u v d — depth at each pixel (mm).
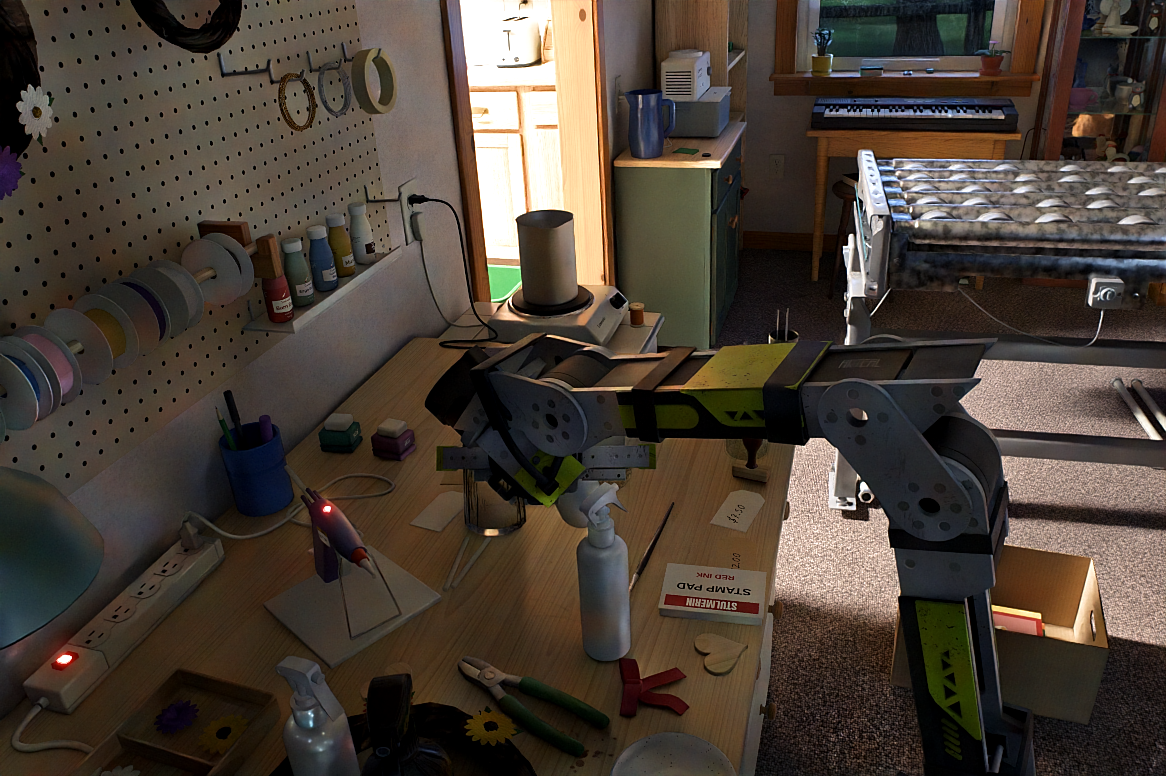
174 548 1113
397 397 1519
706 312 3200
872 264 2124
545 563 1102
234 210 1203
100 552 551
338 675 951
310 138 1355
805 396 510
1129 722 1754
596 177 2965
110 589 1077
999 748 597
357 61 1383
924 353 509
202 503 1226
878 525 2376
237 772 844
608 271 3111
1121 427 2741
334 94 1406
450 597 1055
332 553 1038
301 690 699
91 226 976
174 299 966
